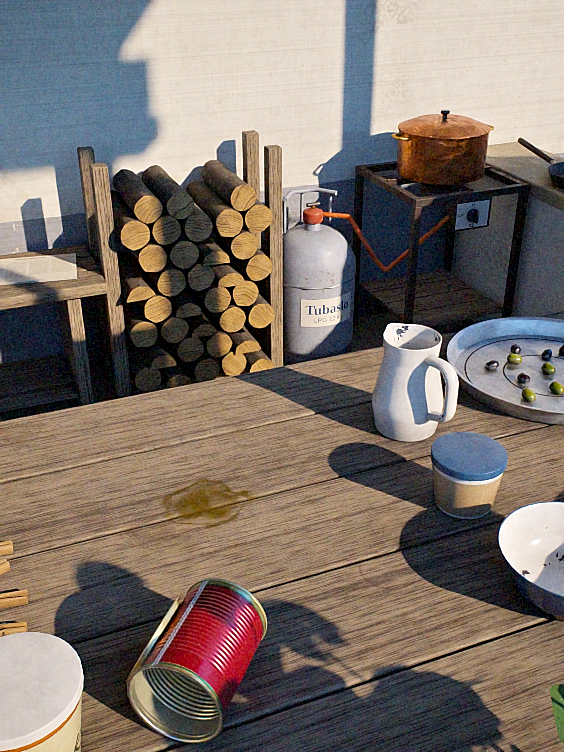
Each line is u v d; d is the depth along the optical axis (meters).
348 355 1.377
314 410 1.229
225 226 2.546
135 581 0.923
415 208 2.635
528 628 0.869
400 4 2.817
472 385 1.229
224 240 2.645
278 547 0.970
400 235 3.233
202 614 0.764
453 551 0.962
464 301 3.030
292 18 2.703
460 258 3.260
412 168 2.752
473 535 0.986
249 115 2.794
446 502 1.006
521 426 1.189
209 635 0.744
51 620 0.874
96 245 2.683
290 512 1.025
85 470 1.103
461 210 2.700
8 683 0.679
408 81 2.954
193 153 2.782
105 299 2.597
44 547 0.973
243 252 2.616
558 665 0.819
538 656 0.829
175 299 2.669
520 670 0.814
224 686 0.724
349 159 3.004
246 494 1.055
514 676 0.807
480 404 1.242
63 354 2.934
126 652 0.836
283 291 2.834
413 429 1.139
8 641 0.717
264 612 0.803
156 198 2.440
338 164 2.997
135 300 2.551
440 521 1.009
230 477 1.088
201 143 2.777
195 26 2.604
